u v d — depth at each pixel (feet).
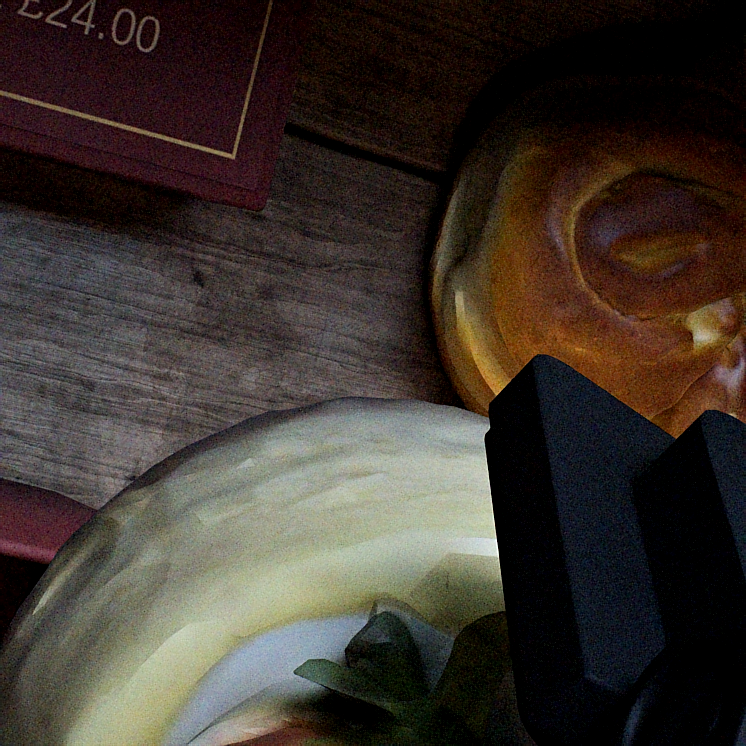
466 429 0.679
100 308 1.691
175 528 0.636
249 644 0.582
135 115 1.557
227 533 0.617
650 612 0.452
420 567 0.592
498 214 1.787
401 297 1.866
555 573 0.445
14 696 0.643
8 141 1.502
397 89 1.824
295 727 0.557
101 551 0.663
